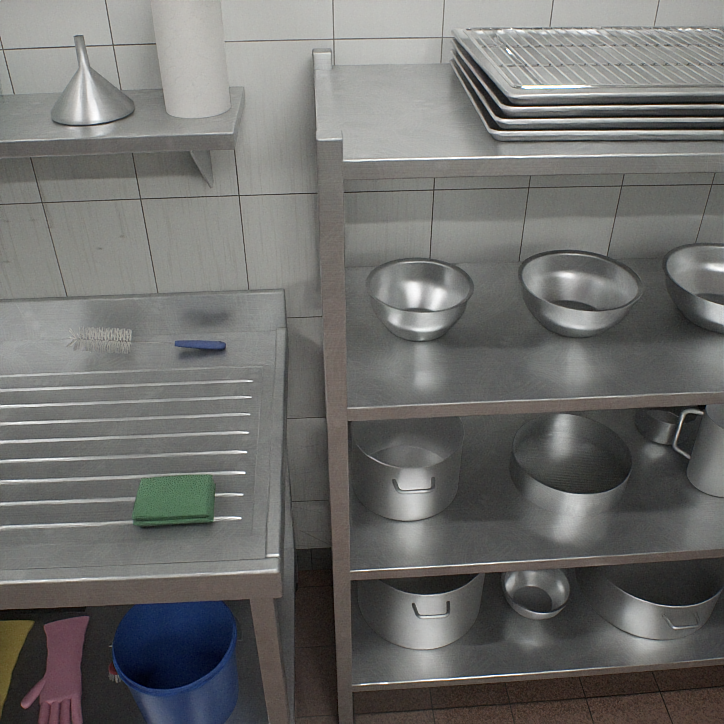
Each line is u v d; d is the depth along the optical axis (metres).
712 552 1.510
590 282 1.472
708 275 1.508
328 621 2.085
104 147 1.176
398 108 1.142
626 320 1.428
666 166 1.002
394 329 1.347
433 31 1.348
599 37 1.300
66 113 1.207
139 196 1.500
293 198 1.525
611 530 1.548
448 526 1.560
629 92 0.974
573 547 1.512
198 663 1.757
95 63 1.342
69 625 1.817
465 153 0.986
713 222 1.618
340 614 1.545
